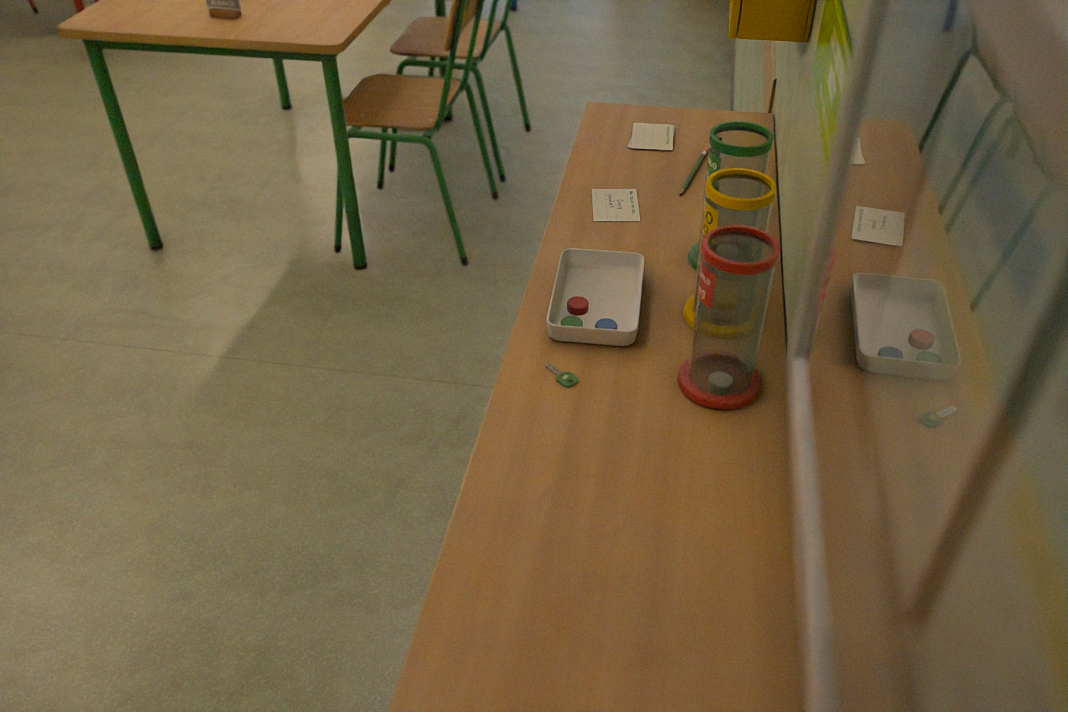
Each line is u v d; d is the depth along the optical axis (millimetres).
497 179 3224
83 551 1947
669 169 1567
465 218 3015
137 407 2304
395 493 2066
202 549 1947
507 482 1002
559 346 1188
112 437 2220
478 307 2623
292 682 1700
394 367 2416
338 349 2479
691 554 922
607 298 1264
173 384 2372
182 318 2598
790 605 873
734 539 936
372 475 2110
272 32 2374
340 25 2410
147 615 1819
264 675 1712
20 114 3699
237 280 2746
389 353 2462
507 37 3298
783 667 821
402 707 795
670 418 1079
